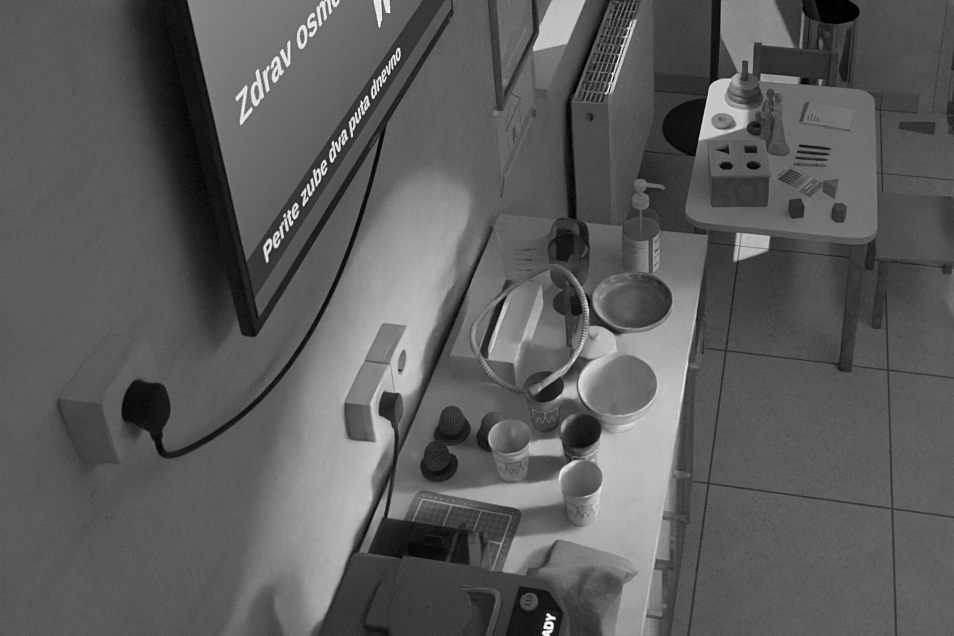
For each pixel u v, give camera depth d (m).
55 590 1.058
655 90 4.462
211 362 1.316
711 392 3.161
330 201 1.465
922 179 3.962
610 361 2.035
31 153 0.982
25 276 0.986
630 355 2.031
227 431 1.366
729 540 2.765
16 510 0.996
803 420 3.073
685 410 2.423
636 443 1.965
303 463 1.591
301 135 1.366
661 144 4.163
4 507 0.980
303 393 1.574
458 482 1.903
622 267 2.347
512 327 2.124
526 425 1.898
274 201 1.308
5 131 0.948
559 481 1.803
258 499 1.460
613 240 2.419
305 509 1.609
